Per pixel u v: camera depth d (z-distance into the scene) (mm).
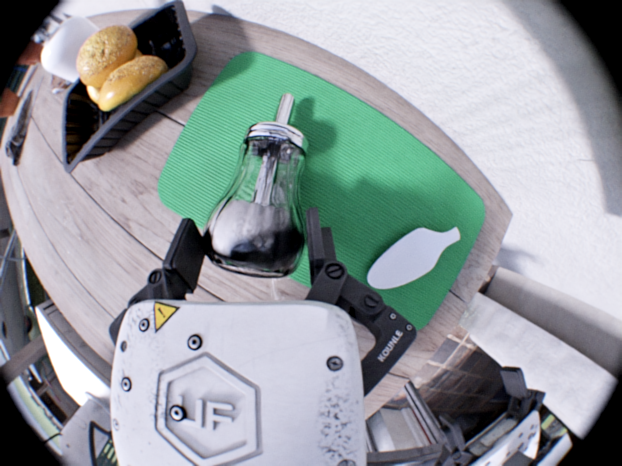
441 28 77
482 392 1499
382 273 194
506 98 90
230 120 168
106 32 63
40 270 167
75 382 186
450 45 86
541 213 155
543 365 451
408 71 142
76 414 115
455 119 158
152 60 107
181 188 174
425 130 185
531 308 777
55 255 170
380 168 184
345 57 167
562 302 562
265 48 161
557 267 187
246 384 50
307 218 119
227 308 68
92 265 180
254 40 158
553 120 66
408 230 195
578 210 93
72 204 164
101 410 180
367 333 215
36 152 132
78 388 189
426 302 210
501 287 1095
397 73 154
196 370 53
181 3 94
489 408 1663
